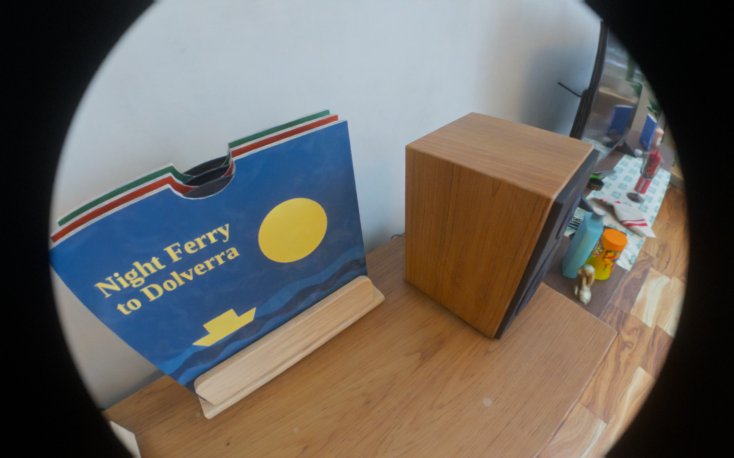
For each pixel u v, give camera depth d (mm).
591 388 995
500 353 423
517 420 349
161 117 321
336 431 362
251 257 313
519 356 415
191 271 275
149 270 246
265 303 362
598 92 648
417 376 410
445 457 327
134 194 229
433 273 462
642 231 804
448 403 377
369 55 453
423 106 589
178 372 326
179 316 290
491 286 376
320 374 425
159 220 231
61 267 189
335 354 447
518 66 726
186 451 344
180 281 272
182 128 343
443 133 379
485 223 329
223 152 393
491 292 382
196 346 325
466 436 343
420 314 489
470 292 416
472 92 663
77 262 199
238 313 342
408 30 470
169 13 265
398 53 484
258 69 364
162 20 264
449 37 533
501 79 708
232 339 357
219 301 315
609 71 639
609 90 707
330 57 416
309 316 408
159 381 425
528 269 321
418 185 380
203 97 340
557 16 722
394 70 499
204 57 317
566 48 846
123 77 271
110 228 207
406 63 506
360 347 453
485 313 415
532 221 282
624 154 1225
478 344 438
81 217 206
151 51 276
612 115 852
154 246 239
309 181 310
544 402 360
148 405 393
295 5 346
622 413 889
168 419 378
